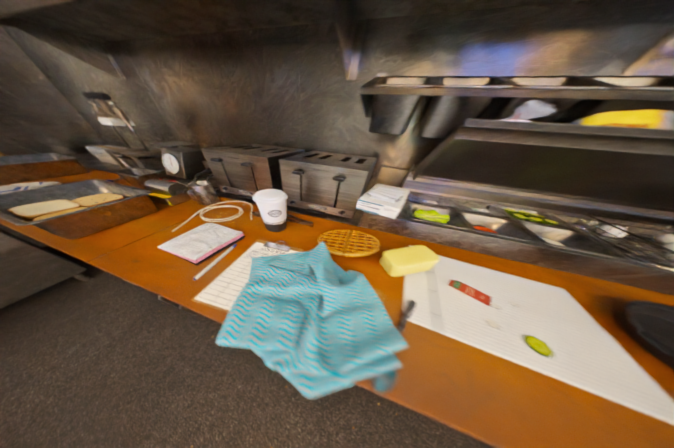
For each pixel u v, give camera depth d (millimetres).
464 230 470
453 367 248
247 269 379
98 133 1283
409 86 396
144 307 988
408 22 449
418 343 273
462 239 482
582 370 255
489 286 386
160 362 774
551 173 444
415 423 662
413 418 673
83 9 519
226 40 606
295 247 464
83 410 637
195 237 458
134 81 853
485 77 434
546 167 420
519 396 224
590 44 388
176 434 603
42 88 1036
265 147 724
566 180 465
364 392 730
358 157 646
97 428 603
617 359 271
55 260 921
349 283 315
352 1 405
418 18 439
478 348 272
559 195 581
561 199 584
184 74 744
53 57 909
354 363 226
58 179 782
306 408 678
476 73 473
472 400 218
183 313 972
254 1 429
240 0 429
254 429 624
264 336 250
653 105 321
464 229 475
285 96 675
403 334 283
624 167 356
